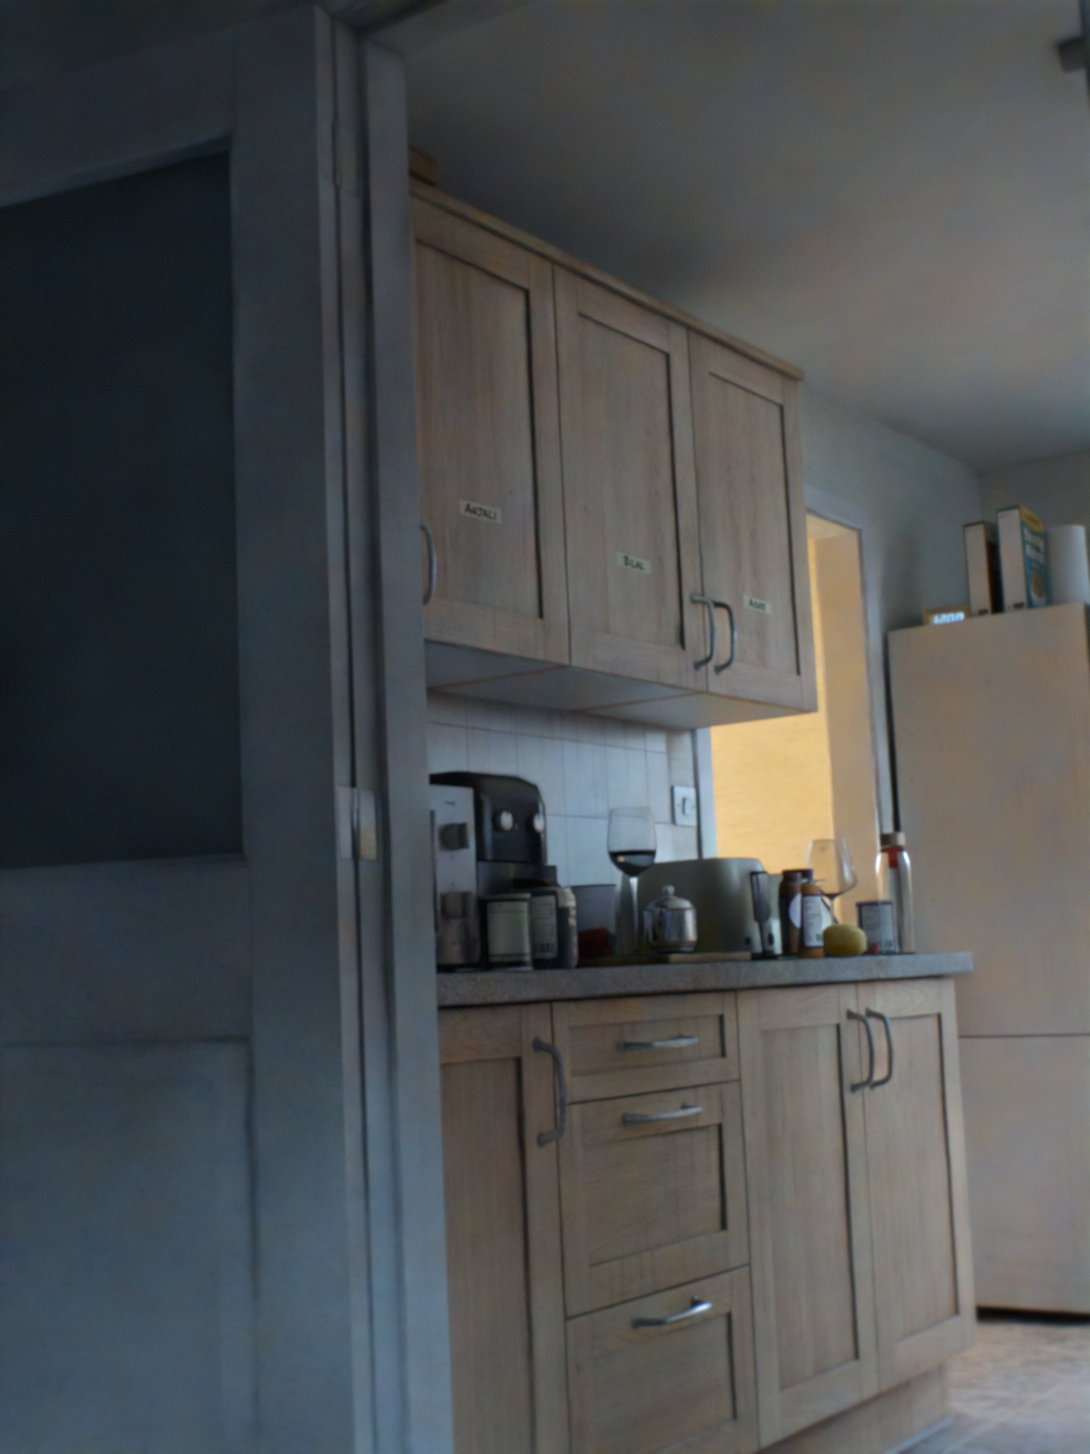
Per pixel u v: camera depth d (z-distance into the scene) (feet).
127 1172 6.450
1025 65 9.894
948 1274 11.366
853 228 12.058
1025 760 15.014
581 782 11.998
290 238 6.589
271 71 6.701
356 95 6.849
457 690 10.927
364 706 6.500
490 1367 7.706
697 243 12.210
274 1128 6.230
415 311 9.461
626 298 11.181
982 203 11.726
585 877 11.913
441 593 9.415
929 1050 11.492
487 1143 7.861
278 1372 6.127
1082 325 14.103
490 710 11.296
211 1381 6.235
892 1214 10.839
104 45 7.607
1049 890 14.803
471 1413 7.574
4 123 7.165
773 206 11.655
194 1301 6.293
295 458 6.481
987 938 15.083
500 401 10.023
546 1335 7.996
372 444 6.678
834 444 15.676
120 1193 6.452
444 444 9.576
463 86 9.895
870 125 10.559
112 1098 6.505
